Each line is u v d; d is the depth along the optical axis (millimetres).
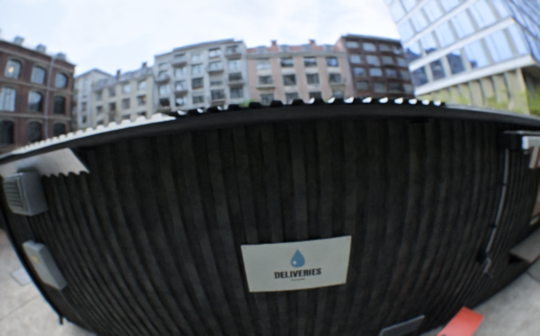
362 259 884
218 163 836
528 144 570
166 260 915
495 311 743
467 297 946
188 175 848
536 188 782
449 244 878
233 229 887
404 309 942
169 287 955
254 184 862
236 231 894
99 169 870
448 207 841
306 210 853
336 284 924
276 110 675
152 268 928
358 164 837
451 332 577
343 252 871
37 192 841
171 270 924
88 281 1004
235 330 987
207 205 881
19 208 723
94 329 1130
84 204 913
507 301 742
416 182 821
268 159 828
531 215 809
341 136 814
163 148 835
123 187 886
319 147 815
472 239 858
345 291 914
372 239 865
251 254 884
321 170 827
